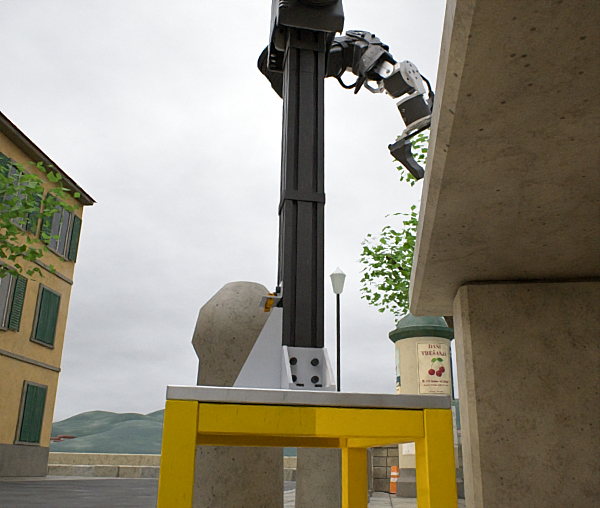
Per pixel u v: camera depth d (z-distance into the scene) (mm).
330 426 623
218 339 1221
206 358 1245
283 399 621
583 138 608
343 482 949
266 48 1128
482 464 959
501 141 618
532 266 994
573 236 864
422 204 857
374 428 631
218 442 910
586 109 559
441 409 652
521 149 632
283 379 758
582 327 1009
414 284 1133
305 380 780
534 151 636
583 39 467
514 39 469
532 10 439
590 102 548
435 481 624
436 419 646
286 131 913
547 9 437
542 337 1013
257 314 1244
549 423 966
